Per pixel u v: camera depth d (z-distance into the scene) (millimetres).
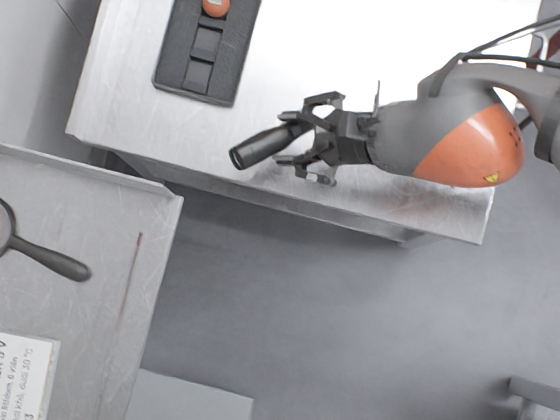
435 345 2860
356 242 2879
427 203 1983
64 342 1521
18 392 1457
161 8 2009
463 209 1982
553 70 2906
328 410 2850
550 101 1508
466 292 2869
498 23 2004
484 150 1555
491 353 2858
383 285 2871
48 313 1524
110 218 1532
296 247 2878
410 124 1606
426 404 2850
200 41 2000
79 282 1527
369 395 2852
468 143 1557
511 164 1570
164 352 2862
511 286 2869
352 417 2849
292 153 1990
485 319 2864
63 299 1525
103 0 1929
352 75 1999
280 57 2002
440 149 1574
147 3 2009
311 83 1998
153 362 2860
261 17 2007
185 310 2869
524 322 2863
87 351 1520
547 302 2866
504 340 2860
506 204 2883
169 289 2873
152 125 1994
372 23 2005
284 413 2850
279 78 1999
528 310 2865
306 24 2005
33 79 1919
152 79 1970
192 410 2411
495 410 2848
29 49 1846
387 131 1633
